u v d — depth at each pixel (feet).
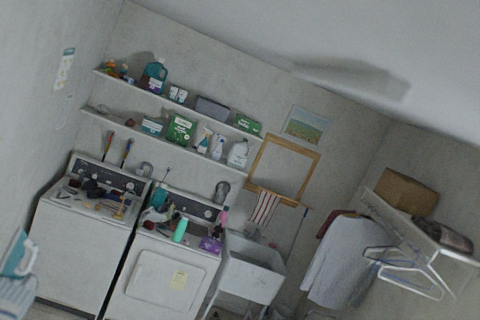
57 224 9.806
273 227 13.191
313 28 3.018
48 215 9.726
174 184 12.510
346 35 2.739
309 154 12.556
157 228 10.573
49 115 8.631
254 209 11.913
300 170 12.736
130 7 11.051
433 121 6.641
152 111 11.852
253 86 11.902
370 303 10.187
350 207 13.019
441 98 3.680
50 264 10.071
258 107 12.082
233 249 12.730
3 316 5.901
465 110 3.731
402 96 3.603
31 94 7.151
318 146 12.493
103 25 10.062
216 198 12.394
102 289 10.375
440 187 9.320
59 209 9.709
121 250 10.129
